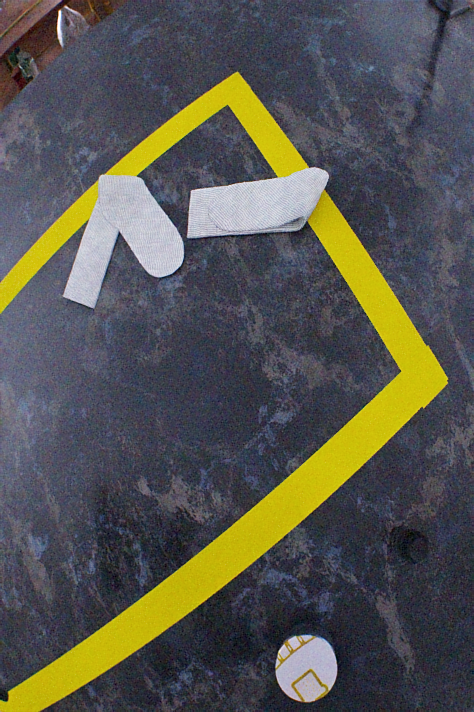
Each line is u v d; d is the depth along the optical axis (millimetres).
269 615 399
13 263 498
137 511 425
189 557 414
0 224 515
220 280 482
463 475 428
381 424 443
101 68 576
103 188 498
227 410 449
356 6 591
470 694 368
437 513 420
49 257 497
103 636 390
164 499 428
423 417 443
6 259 500
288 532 419
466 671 376
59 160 535
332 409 447
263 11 591
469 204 501
